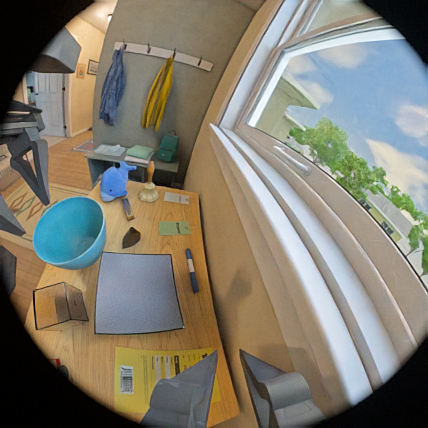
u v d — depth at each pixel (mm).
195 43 664
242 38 653
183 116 1176
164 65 701
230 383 118
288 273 99
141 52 572
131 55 562
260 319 151
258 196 167
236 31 623
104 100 668
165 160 1234
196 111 1175
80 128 1577
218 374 133
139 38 469
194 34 592
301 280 87
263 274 160
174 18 423
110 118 809
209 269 377
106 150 944
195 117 1218
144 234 347
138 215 384
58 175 820
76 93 1019
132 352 112
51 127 985
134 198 426
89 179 1091
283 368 80
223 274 290
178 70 826
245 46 490
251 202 173
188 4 340
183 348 164
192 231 443
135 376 75
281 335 110
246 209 229
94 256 167
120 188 363
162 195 508
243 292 207
